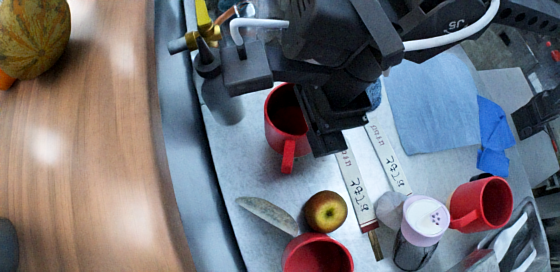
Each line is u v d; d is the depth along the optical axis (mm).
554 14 155
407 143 415
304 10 174
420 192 392
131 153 159
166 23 375
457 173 401
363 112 293
